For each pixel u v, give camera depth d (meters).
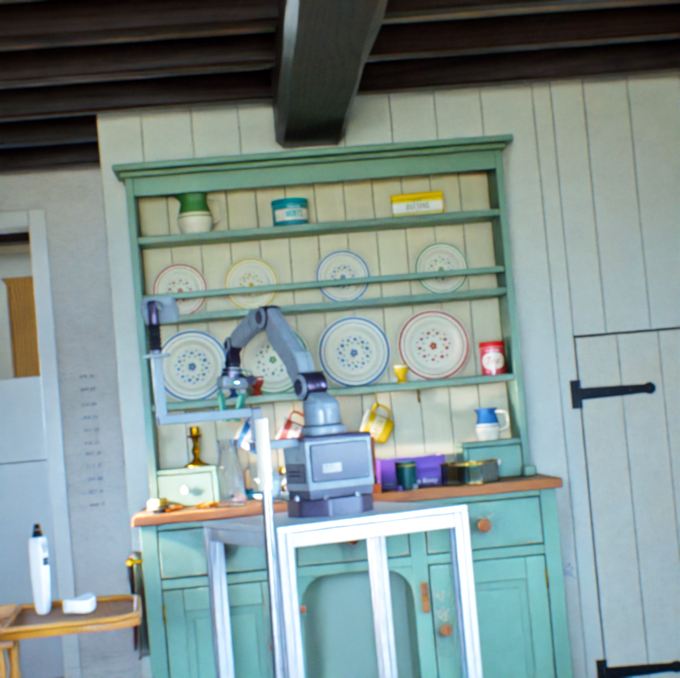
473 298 4.987
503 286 4.956
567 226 5.109
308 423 4.125
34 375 7.630
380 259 5.050
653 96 5.150
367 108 5.087
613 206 5.122
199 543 4.522
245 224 5.027
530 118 5.120
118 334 4.997
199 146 5.045
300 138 4.897
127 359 4.994
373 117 5.087
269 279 5.005
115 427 5.922
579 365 5.088
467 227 5.073
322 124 4.700
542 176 5.112
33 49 4.327
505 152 5.109
